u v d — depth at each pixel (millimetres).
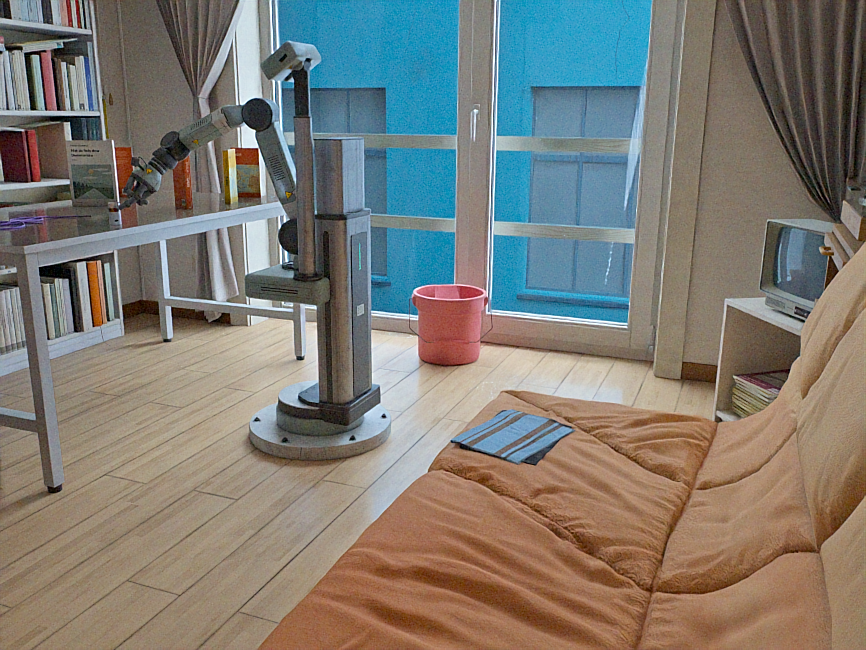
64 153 3462
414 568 1186
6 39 3344
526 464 1541
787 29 2836
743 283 3117
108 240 2342
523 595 1123
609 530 1316
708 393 3119
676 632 1053
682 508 1426
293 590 1804
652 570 1229
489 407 1841
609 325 3543
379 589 1133
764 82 2842
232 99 3769
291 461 2476
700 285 3180
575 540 1310
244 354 3580
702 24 2936
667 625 1080
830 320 1428
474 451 1593
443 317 3374
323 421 2546
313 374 3311
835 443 1014
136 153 4085
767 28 2825
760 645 947
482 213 3637
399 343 3773
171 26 3721
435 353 3429
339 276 2421
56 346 3499
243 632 1656
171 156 2501
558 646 1029
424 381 3234
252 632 1656
